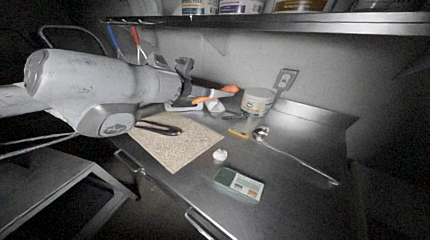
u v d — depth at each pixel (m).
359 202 0.469
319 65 0.569
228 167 0.434
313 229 0.304
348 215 0.331
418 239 0.393
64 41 1.667
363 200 0.482
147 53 1.178
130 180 1.163
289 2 0.354
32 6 1.387
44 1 1.425
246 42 0.676
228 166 0.437
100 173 0.647
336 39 0.497
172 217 0.947
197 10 0.514
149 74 0.217
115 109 0.200
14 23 1.360
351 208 0.495
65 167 0.574
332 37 0.500
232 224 0.305
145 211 0.970
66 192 0.802
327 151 0.517
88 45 1.784
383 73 0.482
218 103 0.794
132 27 0.628
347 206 0.349
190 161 0.447
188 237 0.859
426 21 0.238
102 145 1.491
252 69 0.740
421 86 0.452
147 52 1.169
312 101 0.665
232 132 0.589
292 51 0.593
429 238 0.396
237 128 0.616
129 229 0.879
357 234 0.407
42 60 0.138
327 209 0.341
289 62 0.623
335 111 0.624
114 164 1.291
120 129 0.237
